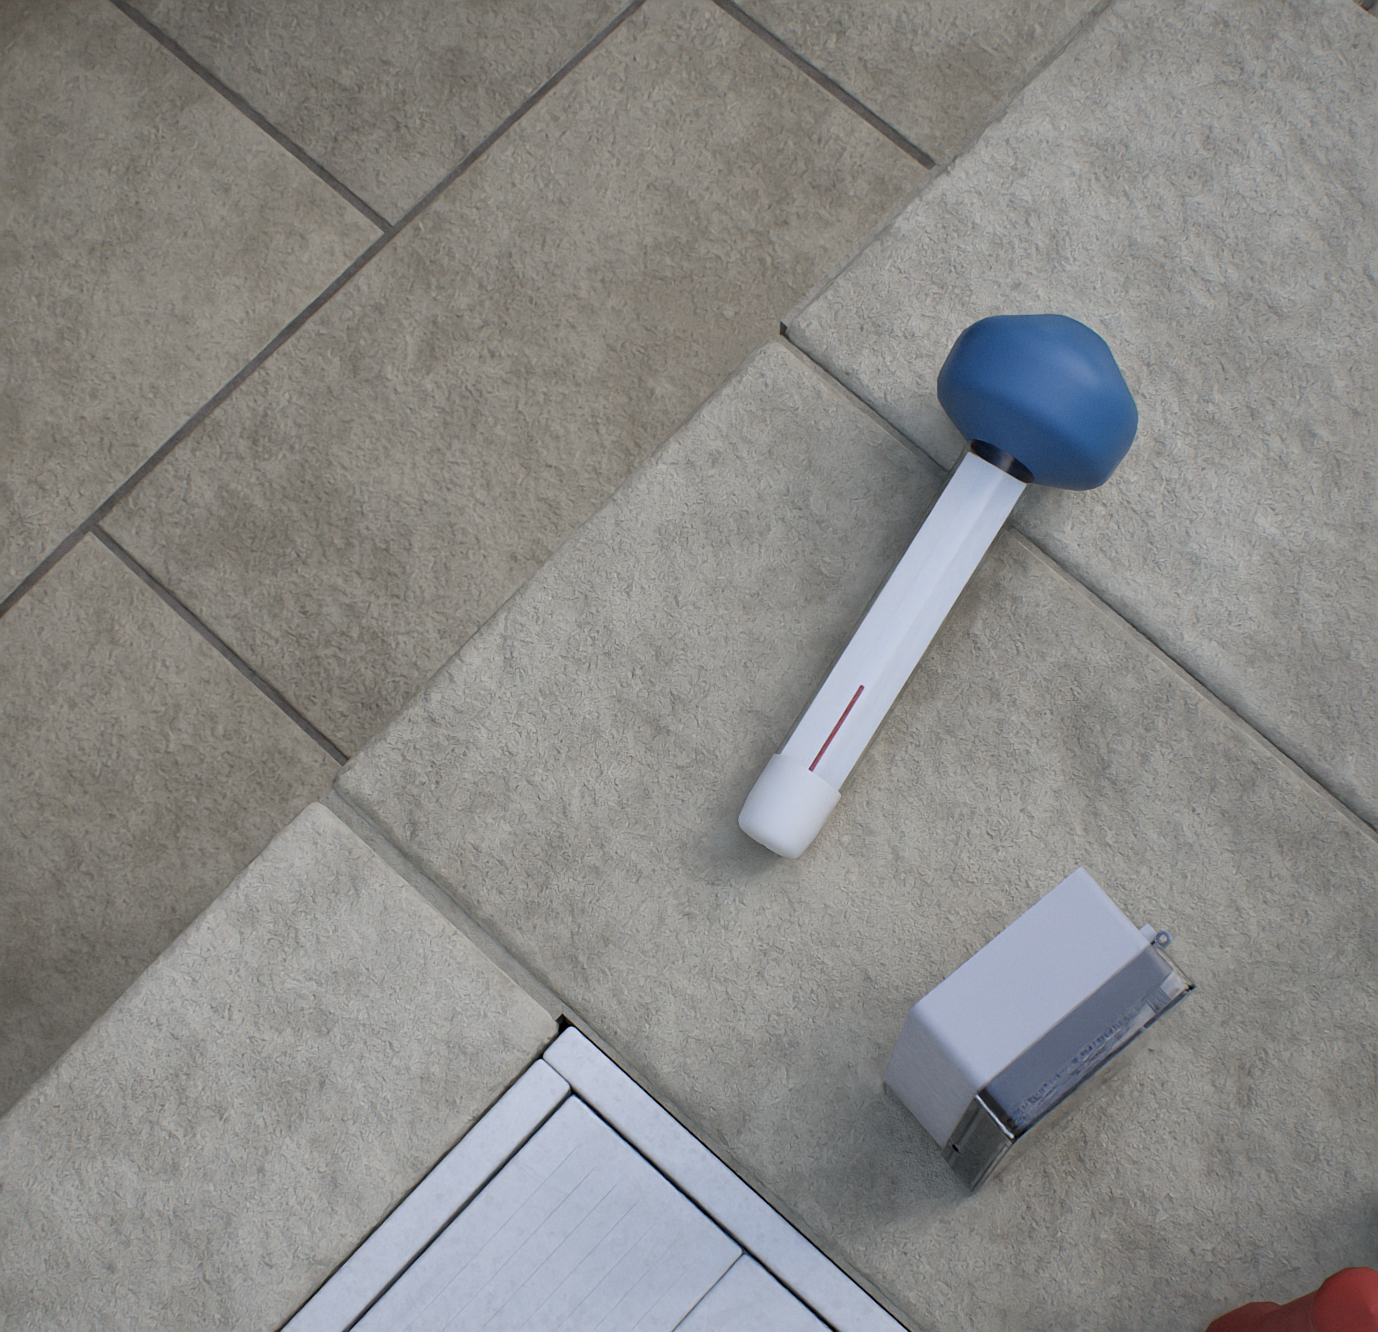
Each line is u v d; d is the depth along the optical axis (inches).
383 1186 34.63
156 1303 34.19
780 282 74.27
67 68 76.84
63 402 73.51
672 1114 35.04
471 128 75.95
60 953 68.67
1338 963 35.31
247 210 75.26
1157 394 37.92
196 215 75.24
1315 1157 34.51
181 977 35.53
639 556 37.26
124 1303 34.20
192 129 76.11
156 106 76.38
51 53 77.01
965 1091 30.75
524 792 36.23
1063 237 38.72
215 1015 35.37
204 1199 34.61
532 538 72.02
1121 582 37.05
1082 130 39.26
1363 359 38.05
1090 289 38.45
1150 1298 33.99
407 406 73.27
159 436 73.14
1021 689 36.57
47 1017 68.15
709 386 73.32
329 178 75.62
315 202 75.30
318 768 70.11
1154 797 36.07
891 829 35.99
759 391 38.01
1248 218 38.78
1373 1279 27.55
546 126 75.92
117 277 74.68
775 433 37.80
